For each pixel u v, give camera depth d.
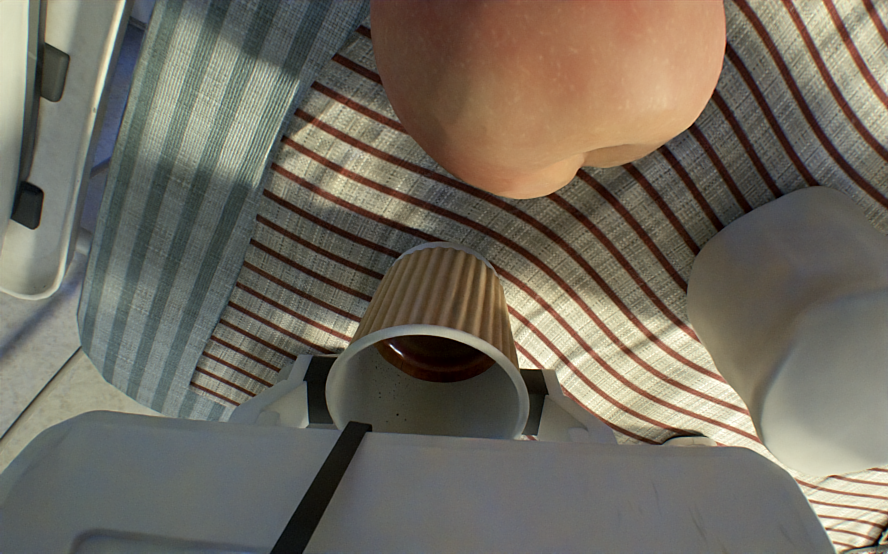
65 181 0.224
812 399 0.134
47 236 0.240
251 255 0.208
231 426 0.134
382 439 0.135
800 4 0.149
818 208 0.164
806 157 0.174
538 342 0.224
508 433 0.164
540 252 0.201
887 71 0.156
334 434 0.135
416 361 0.207
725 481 0.128
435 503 0.117
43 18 0.177
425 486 0.121
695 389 0.234
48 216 0.234
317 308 0.220
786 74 0.160
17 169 0.206
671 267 0.201
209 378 0.246
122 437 0.126
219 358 0.238
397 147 0.181
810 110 0.166
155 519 0.106
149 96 0.178
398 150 0.182
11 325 0.399
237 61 0.170
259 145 0.185
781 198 0.173
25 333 0.401
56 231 0.238
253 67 0.170
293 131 0.180
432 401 0.196
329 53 0.167
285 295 0.217
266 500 0.114
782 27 0.153
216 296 0.221
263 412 0.151
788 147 0.173
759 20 0.153
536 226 0.195
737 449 0.140
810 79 0.160
